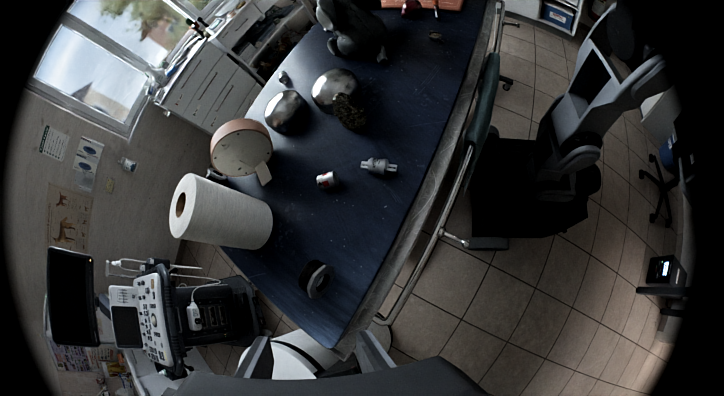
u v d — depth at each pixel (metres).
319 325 0.372
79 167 0.669
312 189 0.441
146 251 1.496
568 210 0.639
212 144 0.395
